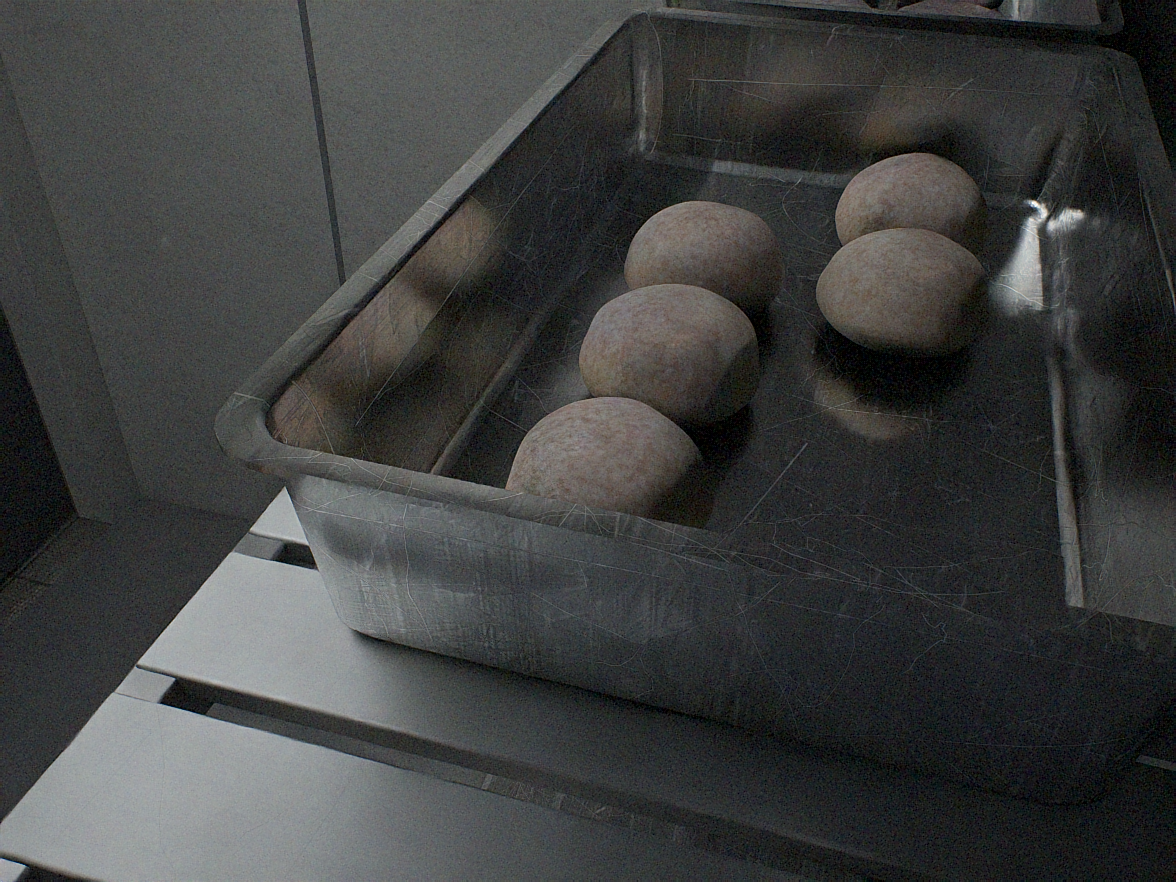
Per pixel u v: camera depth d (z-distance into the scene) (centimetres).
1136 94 60.8
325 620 41.6
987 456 50.4
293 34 154.2
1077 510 46.7
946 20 72.2
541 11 142.1
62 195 183.7
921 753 35.1
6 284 187.0
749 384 50.7
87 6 161.3
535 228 58.6
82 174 179.9
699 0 75.9
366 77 154.8
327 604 42.3
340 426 40.7
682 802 35.4
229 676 39.4
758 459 50.0
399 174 162.4
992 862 33.9
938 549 45.2
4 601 200.6
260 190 171.4
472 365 52.2
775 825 34.8
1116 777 33.9
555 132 60.2
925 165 63.4
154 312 193.3
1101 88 66.4
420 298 46.0
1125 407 44.7
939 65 69.7
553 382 54.8
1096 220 58.4
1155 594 36.3
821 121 73.4
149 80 165.6
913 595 29.1
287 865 33.4
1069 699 31.4
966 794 35.8
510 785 77.9
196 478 216.4
